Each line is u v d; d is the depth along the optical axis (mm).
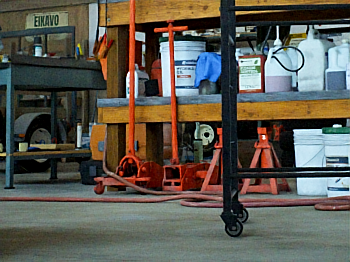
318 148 5160
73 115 9728
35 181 7245
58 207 4622
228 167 3213
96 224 3722
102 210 4398
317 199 4582
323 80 5294
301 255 2698
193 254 2759
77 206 4666
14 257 2756
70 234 3365
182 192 5379
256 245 2952
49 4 12932
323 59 5309
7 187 6279
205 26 6216
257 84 5455
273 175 3206
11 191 6003
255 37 11167
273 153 5513
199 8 5598
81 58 7143
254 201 4686
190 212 4209
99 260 2661
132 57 5698
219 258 2662
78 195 5504
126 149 6529
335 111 5113
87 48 12539
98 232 3418
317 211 4155
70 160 12138
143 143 6466
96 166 6593
